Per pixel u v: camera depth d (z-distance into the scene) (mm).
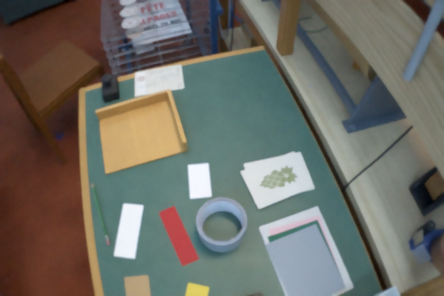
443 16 381
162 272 672
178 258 689
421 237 640
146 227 726
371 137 849
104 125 872
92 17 2699
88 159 822
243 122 876
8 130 2022
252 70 980
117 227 725
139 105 892
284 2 855
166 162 815
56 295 1447
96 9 2773
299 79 961
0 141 1973
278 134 855
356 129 853
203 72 978
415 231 702
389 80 582
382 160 810
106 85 916
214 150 831
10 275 1482
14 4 2577
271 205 752
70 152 1910
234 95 927
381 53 580
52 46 2504
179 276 668
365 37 615
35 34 2643
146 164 812
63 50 1753
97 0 2872
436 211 726
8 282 1459
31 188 1777
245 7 1196
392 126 869
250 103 910
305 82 954
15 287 1448
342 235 708
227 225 728
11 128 2031
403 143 838
